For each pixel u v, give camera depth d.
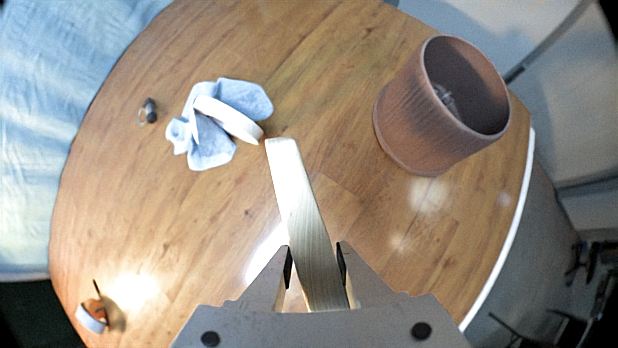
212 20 0.456
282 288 0.095
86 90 0.421
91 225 0.365
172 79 0.422
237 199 0.347
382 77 0.373
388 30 0.399
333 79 0.380
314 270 0.108
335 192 0.336
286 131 0.365
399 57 0.381
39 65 0.187
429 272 0.290
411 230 0.310
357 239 0.317
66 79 0.319
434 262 0.292
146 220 0.354
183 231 0.343
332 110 0.366
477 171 0.316
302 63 0.393
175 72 0.426
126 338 0.287
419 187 0.324
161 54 0.451
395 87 0.254
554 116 0.619
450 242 0.296
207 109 0.246
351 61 0.386
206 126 0.296
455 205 0.309
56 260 0.353
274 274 0.098
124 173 0.383
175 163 0.373
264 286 0.088
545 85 0.569
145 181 0.372
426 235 0.305
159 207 0.357
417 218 0.313
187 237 0.340
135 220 0.356
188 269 0.326
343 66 0.384
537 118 0.781
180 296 0.315
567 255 0.679
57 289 0.324
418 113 0.211
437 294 0.277
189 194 0.357
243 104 0.379
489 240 0.284
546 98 0.615
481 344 0.738
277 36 0.416
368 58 0.385
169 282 0.322
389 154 0.311
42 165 0.320
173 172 0.369
